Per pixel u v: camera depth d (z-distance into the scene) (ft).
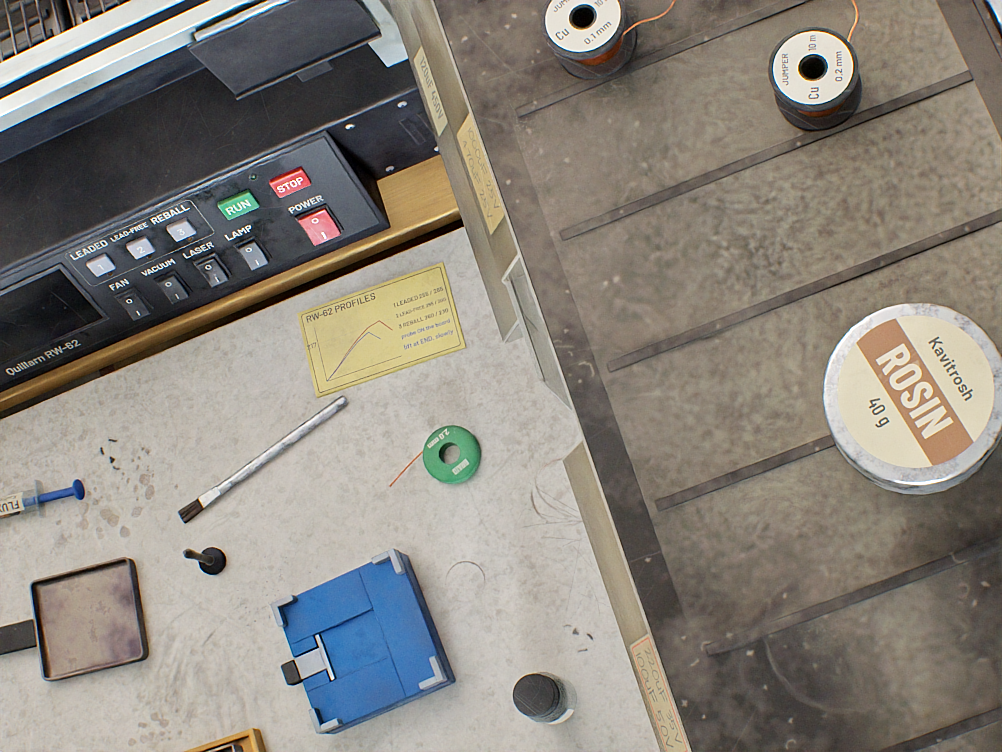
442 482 3.918
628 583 3.747
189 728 3.942
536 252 1.865
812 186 1.799
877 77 1.807
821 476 1.724
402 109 3.787
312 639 3.822
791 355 1.762
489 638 3.802
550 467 3.858
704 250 1.814
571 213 1.865
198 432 4.115
